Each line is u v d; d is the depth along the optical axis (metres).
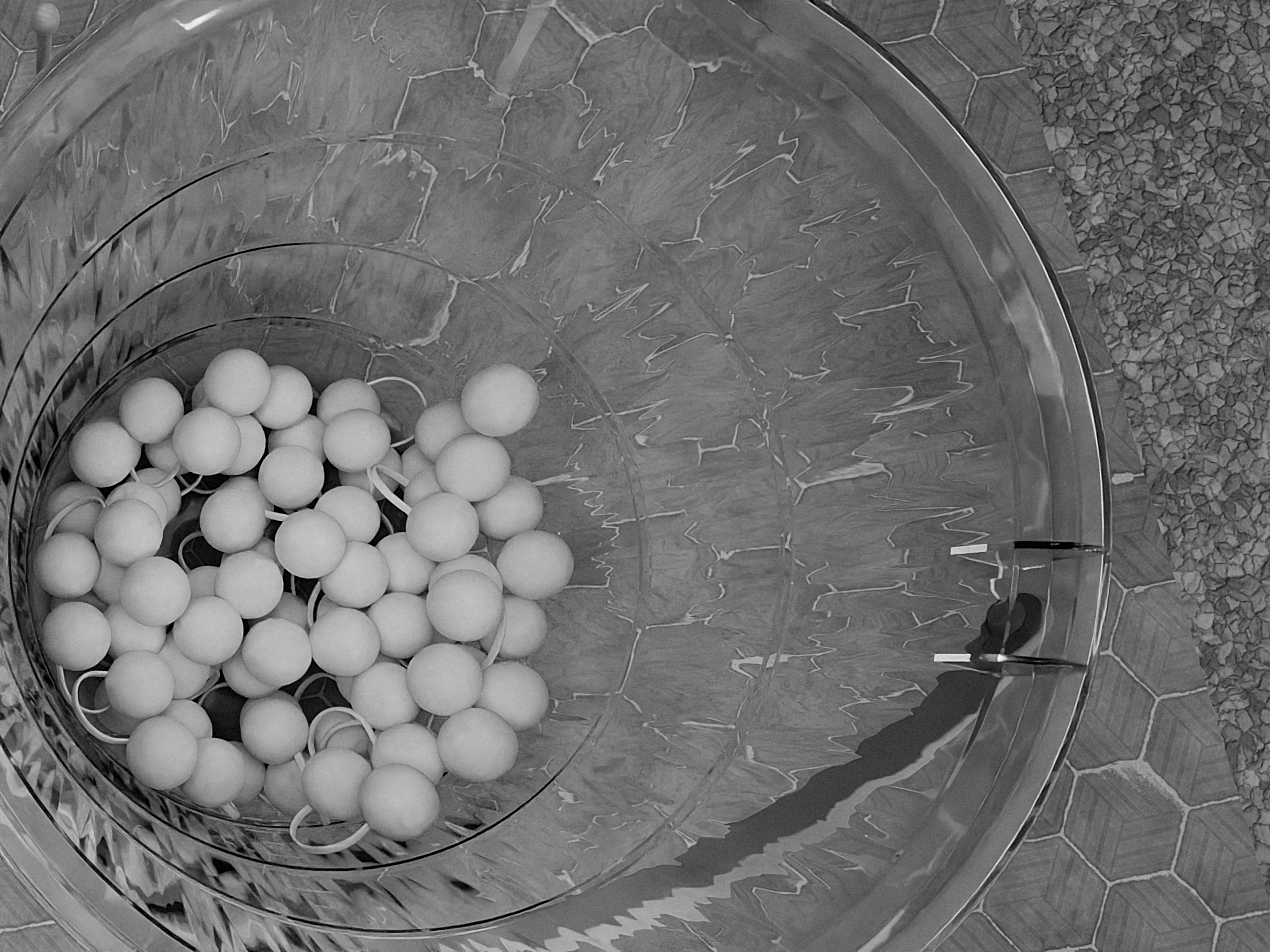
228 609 0.450
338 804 0.427
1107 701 0.525
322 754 0.437
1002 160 0.549
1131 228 1.438
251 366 0.461
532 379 0.431
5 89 0.552
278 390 0.483
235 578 0.455
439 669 0.426
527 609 0.457
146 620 0.441
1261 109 1.453
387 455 0.500
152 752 0.422
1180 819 0.520
